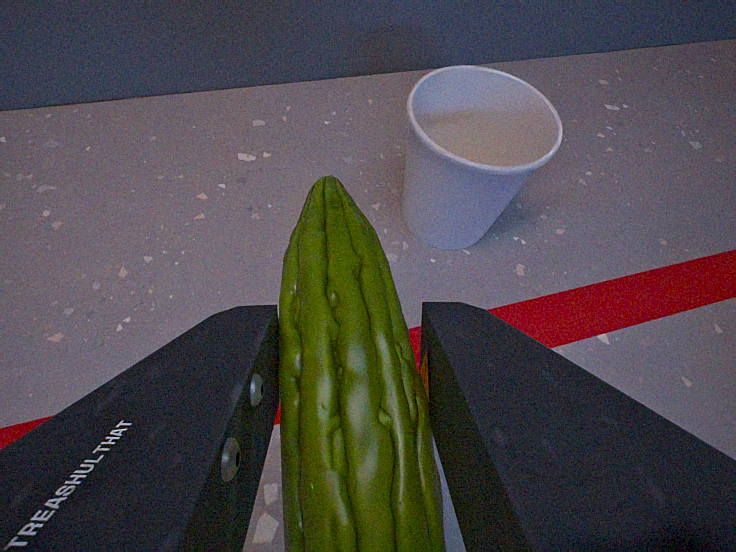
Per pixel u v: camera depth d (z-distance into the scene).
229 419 0.062
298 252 0.113
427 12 0.383
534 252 0.321
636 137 0.408
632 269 0.321
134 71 0.352
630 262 0.325
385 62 0.415
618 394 0.068
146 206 0.311
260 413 0.083
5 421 0.227
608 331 0.290
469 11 0.394
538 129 0.269
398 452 0.085
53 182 0.315
